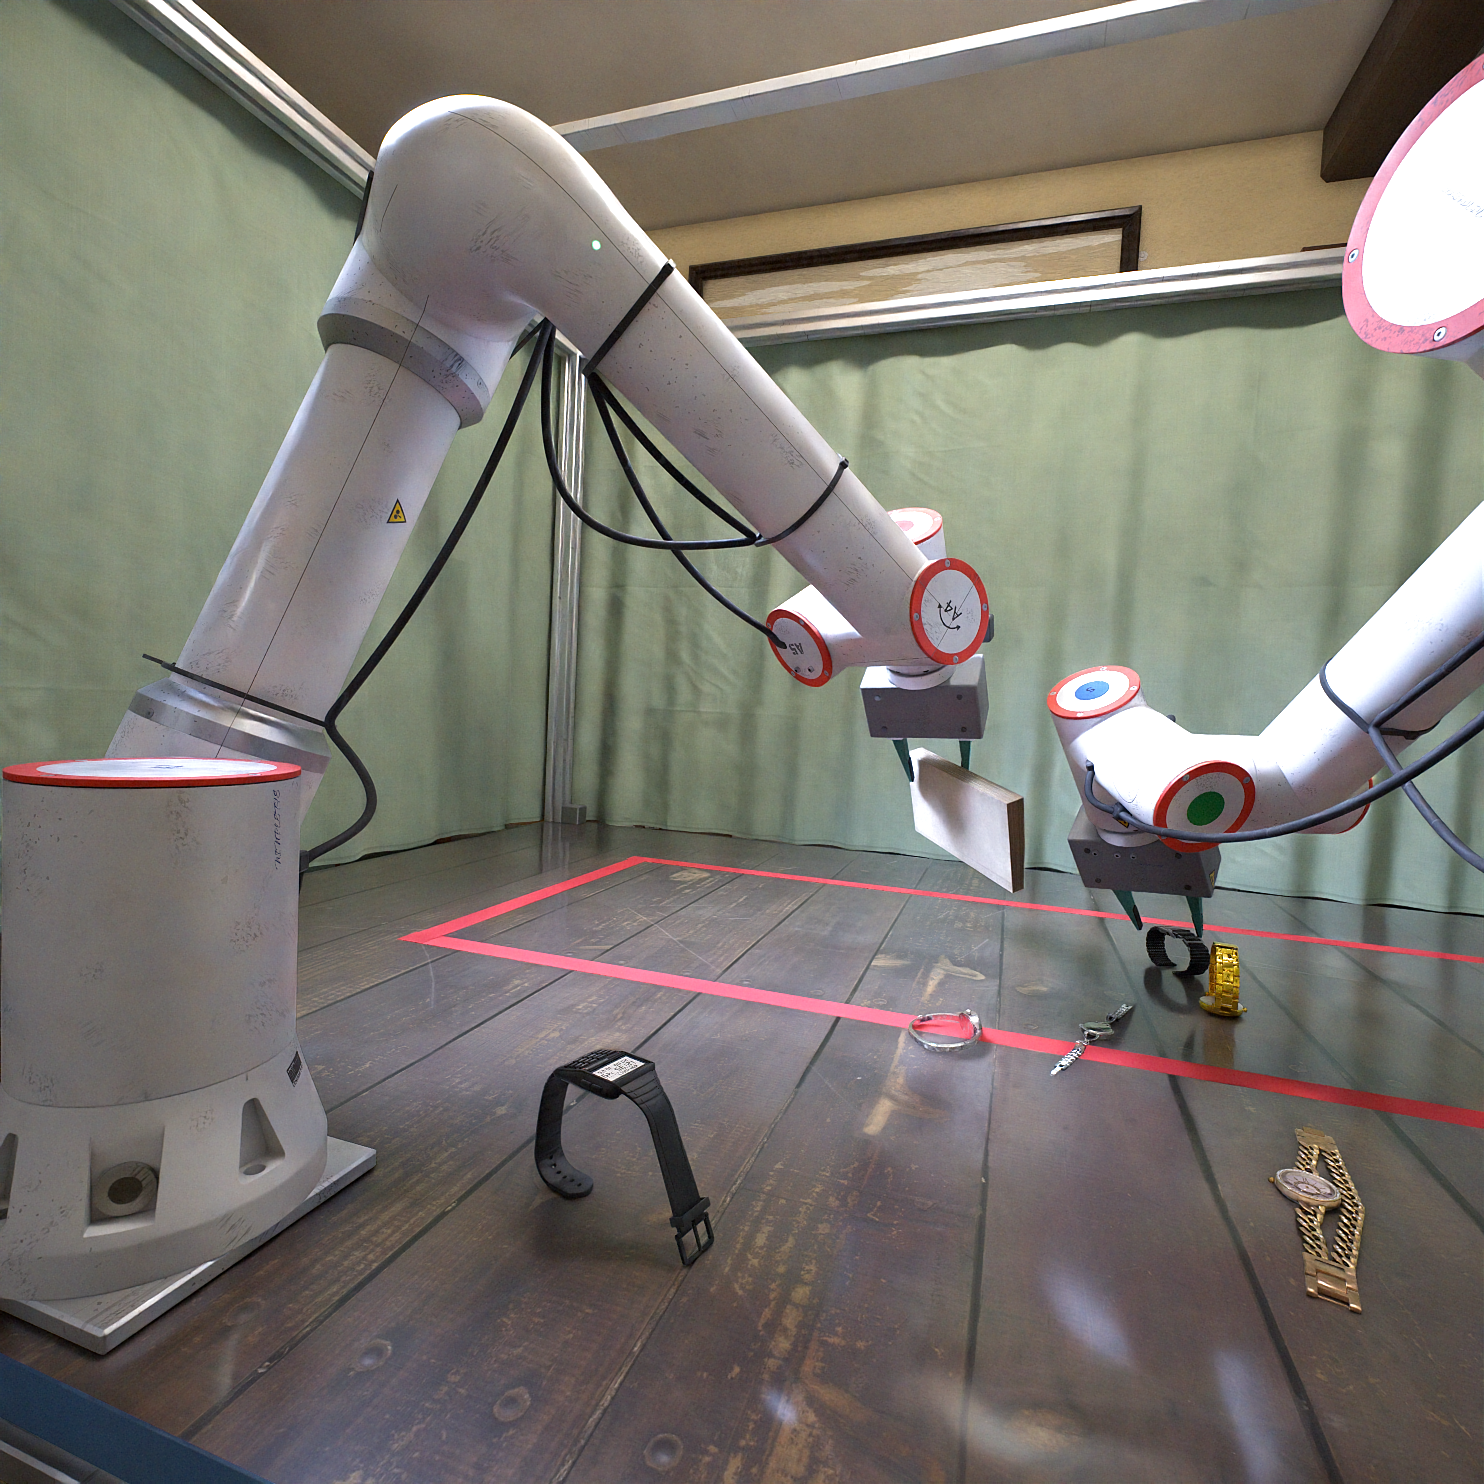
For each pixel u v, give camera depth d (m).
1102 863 0.806
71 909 0.333
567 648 1.648
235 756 0.473
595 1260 0.377
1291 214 1.876
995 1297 0.366
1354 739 0.570
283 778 0.388
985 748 1.441
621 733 1.662
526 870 1.201
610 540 1.685
